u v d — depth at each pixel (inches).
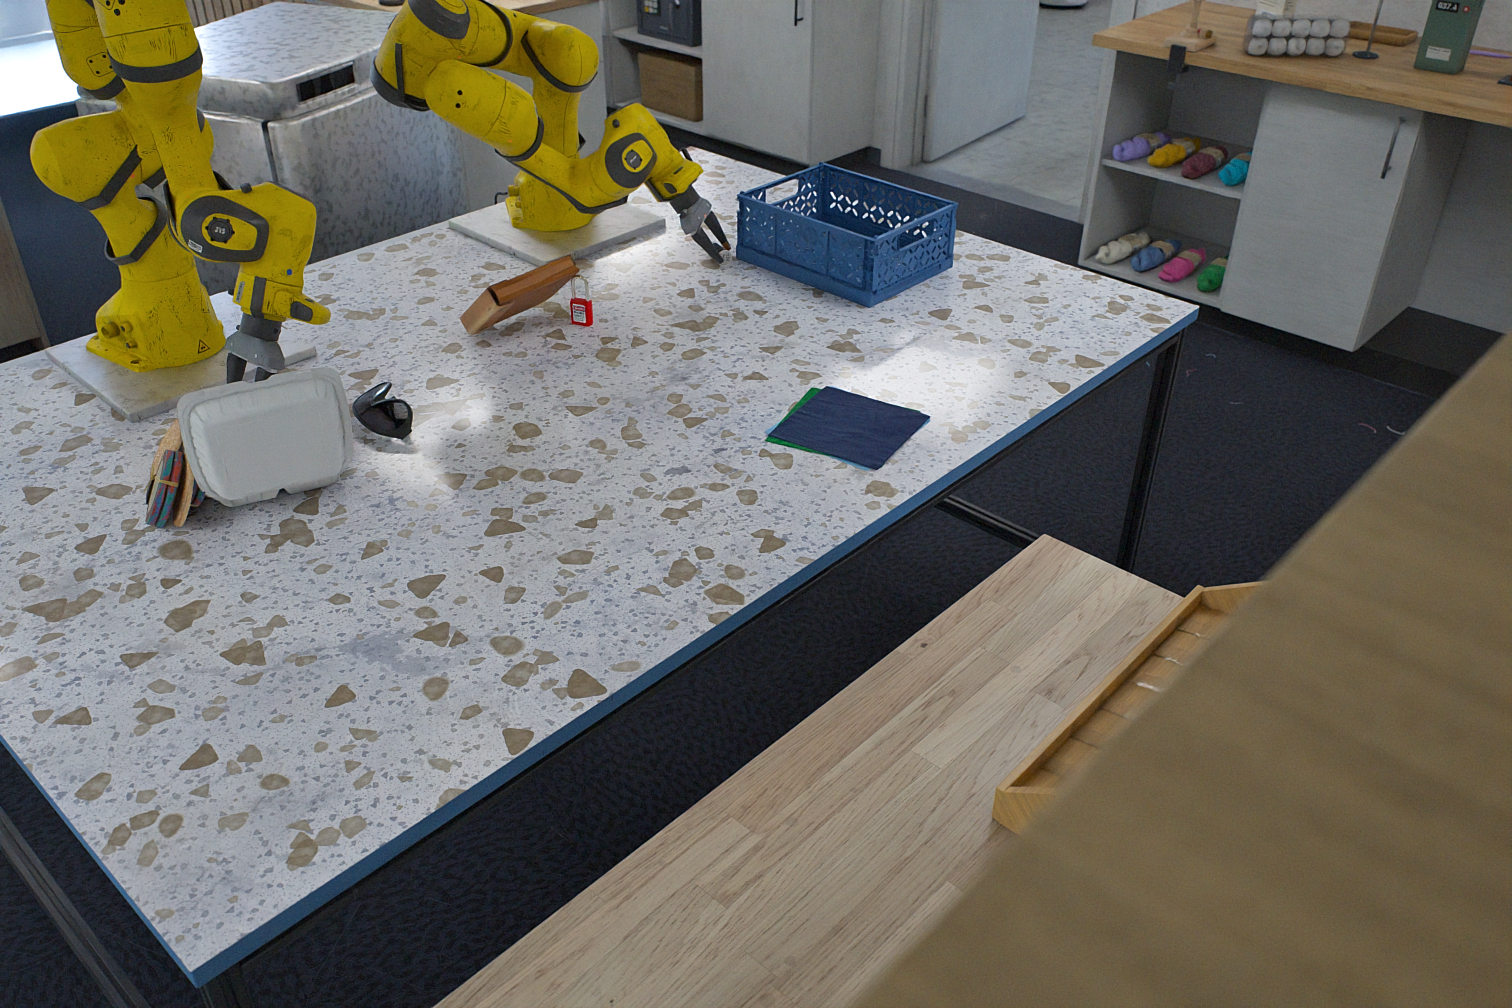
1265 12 149.79
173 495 63.76
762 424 74.93
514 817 91.96
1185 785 11.34
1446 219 151.57
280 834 48.61
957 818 48.20
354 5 152.92
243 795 50.28
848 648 107.85
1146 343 84.34
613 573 62.61
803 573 63.25
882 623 110.68
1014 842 10.80
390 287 91.25
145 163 73.49
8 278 144.46
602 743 98.28
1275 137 142.84
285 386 61.59
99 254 179.26
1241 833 10.88
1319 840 10.81
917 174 208.29
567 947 43.31
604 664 56.91
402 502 67.87
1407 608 13.48
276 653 57.49
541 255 94.49
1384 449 135.49
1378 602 13.56
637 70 228.61
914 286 91.63
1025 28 223.07
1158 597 59.66
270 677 56.13
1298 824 10.96
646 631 58.86
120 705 54.60
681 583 61.95
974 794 49.23
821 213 100.97
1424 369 144.57
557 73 90.59
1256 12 151.24
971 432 74.21
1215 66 141.31
